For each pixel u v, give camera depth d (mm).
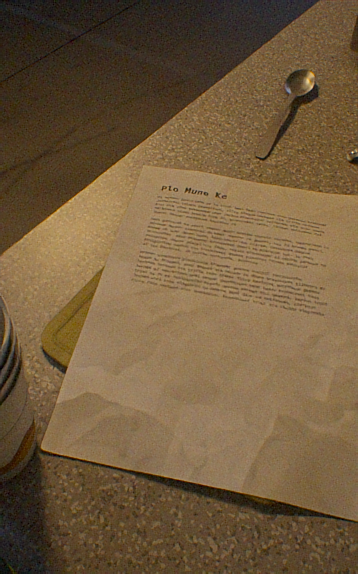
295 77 608
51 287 428
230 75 618
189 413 359
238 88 602
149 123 2073
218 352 388
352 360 386
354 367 383
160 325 402
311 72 606
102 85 2222
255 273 434
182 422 355
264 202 487
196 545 315
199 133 551
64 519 322
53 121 2069
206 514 325
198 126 558
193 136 548
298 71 609
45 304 418
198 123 562
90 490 333
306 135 553
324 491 333
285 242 455
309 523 323
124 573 305
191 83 2244
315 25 692
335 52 652
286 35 675
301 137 551
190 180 500
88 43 2421
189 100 2170
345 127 562
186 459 341
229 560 310
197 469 337
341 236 463
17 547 312
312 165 524
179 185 496
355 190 504
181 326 401
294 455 343
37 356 389
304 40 668
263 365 383
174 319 405
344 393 371
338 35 677
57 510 325
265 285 427
